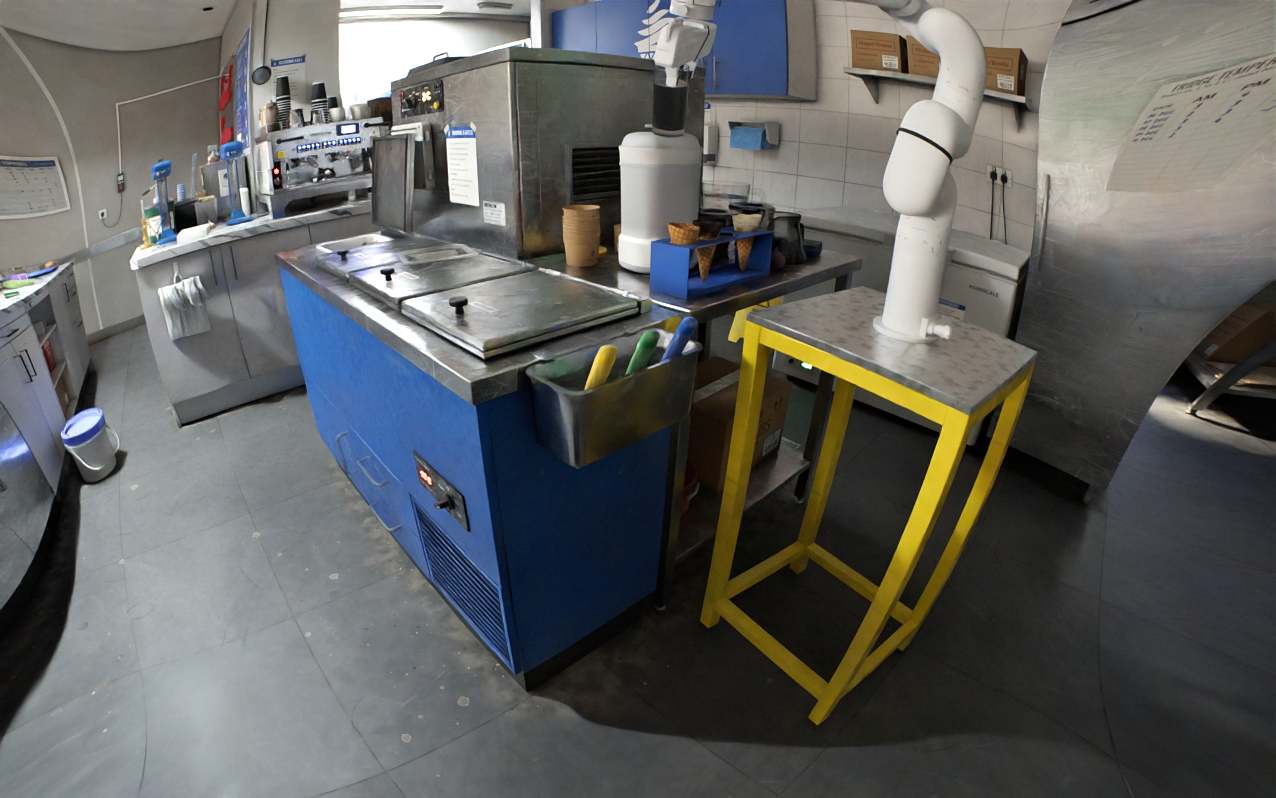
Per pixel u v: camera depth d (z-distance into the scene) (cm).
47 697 94.4
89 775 80.9
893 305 86.2
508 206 138.4
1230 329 237.0
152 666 107.6
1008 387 74.4
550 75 127.7
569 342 87.4
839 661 122.3
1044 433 167.1
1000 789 76.5
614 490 106.4
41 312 205.5
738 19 246.3
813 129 274.0
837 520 173.8
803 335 88.1
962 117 64.9
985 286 177.0
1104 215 123.0
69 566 134.8
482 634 118.7
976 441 200.9
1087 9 111.7
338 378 143.2
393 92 169.9
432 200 169.9
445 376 81.2
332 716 109.4
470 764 101.3
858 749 95.9
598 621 121.4
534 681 119.5
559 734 109.6
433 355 83.8
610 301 96.5
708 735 107.3
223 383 243.0
